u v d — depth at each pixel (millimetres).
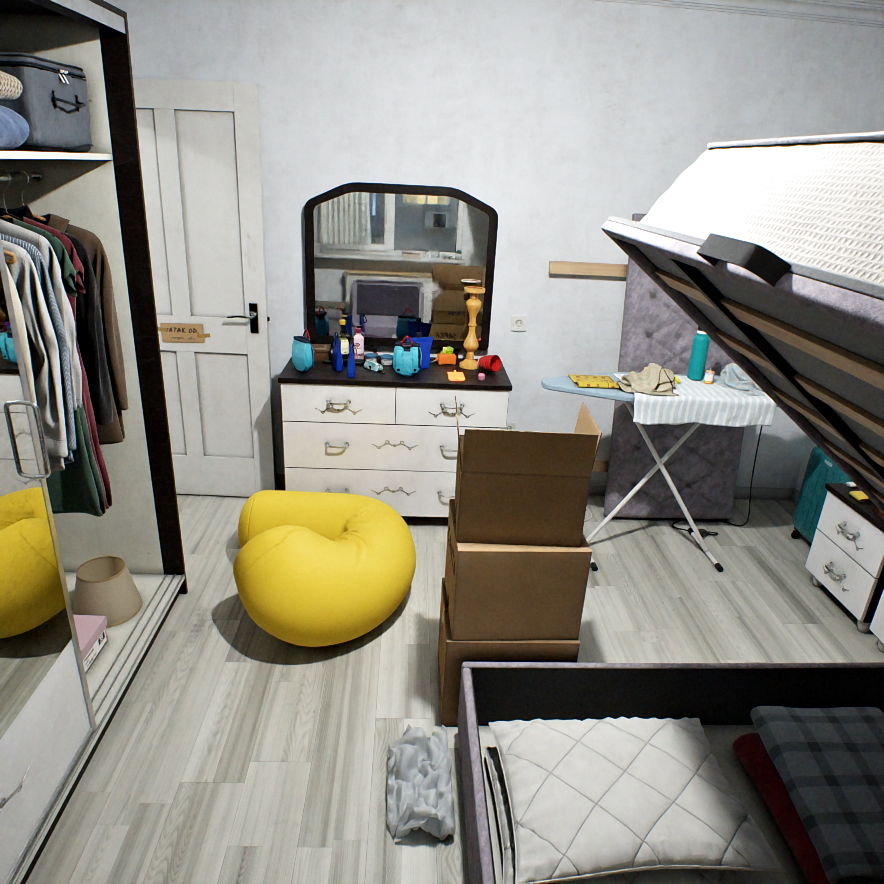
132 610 2530
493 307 3491
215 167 3044
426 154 3194
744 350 1556
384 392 3158
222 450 3582
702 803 1672
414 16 2969
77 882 1678
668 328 3406
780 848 1800
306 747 2130
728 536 3550
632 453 3556
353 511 2961
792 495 3985
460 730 2061
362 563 2552
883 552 2639
